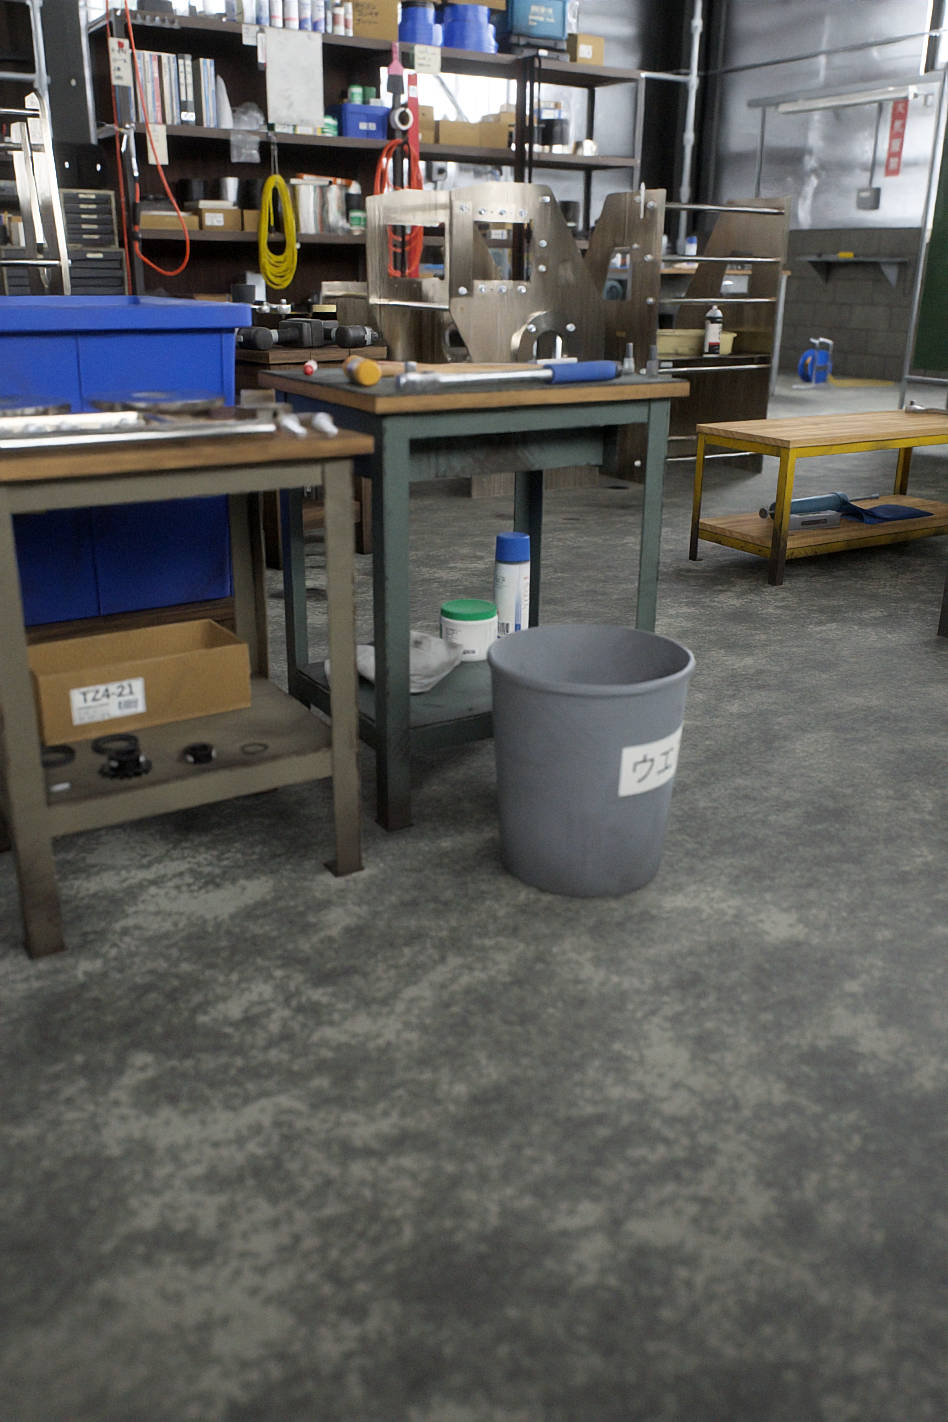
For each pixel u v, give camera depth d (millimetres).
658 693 1594
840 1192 1162
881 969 1534
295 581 2097
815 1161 1202
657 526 1992
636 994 1473
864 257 9597
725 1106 1279
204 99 5877
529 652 1815
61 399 1607
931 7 8991
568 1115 1262
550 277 4490
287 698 1861
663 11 10872
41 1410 930
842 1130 1245
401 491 1714
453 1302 1032
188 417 1636
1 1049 1354
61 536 1932
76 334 1832
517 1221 1121
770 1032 1404
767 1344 996
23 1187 1153
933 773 2136
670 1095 1294
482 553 3719
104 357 1870
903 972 1528
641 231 4649
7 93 8435
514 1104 1277
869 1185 1171
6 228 6044
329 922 1625
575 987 1486
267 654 1943
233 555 1900
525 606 2252
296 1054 1353
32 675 1649
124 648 1840
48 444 1343
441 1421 926
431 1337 998
